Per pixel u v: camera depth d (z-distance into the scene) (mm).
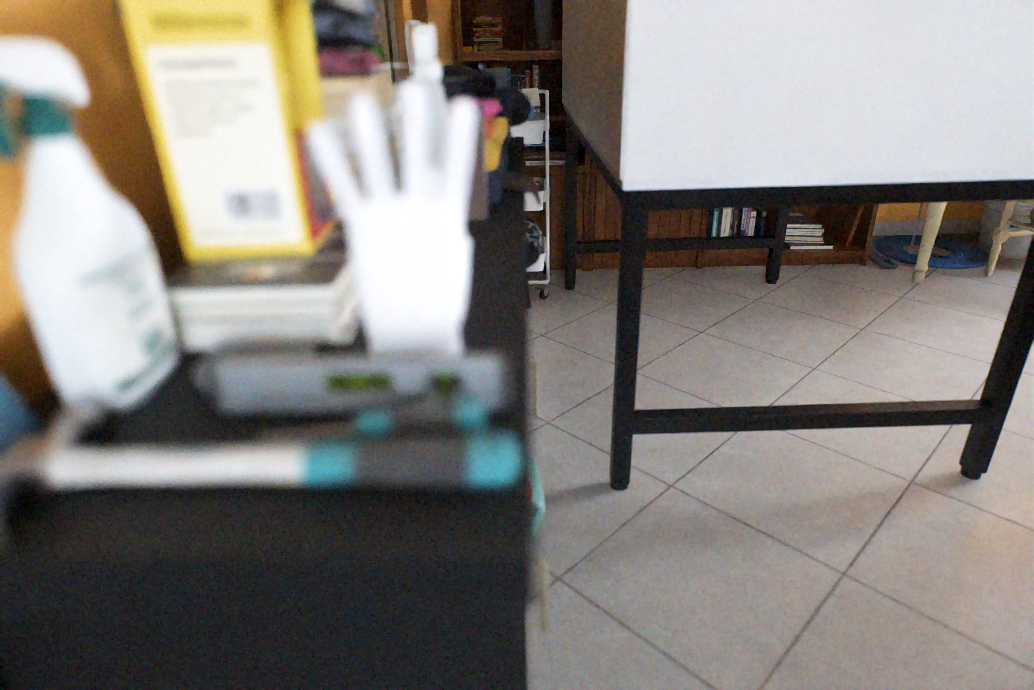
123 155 717
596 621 1364
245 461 410
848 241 3245
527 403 505
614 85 1408
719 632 1332
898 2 1232
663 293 2996
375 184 502
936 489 1717
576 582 1460
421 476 403
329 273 609
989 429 1679
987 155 1359
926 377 2248
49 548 374
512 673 408
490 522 385
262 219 648
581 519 1645
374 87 770
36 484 406
